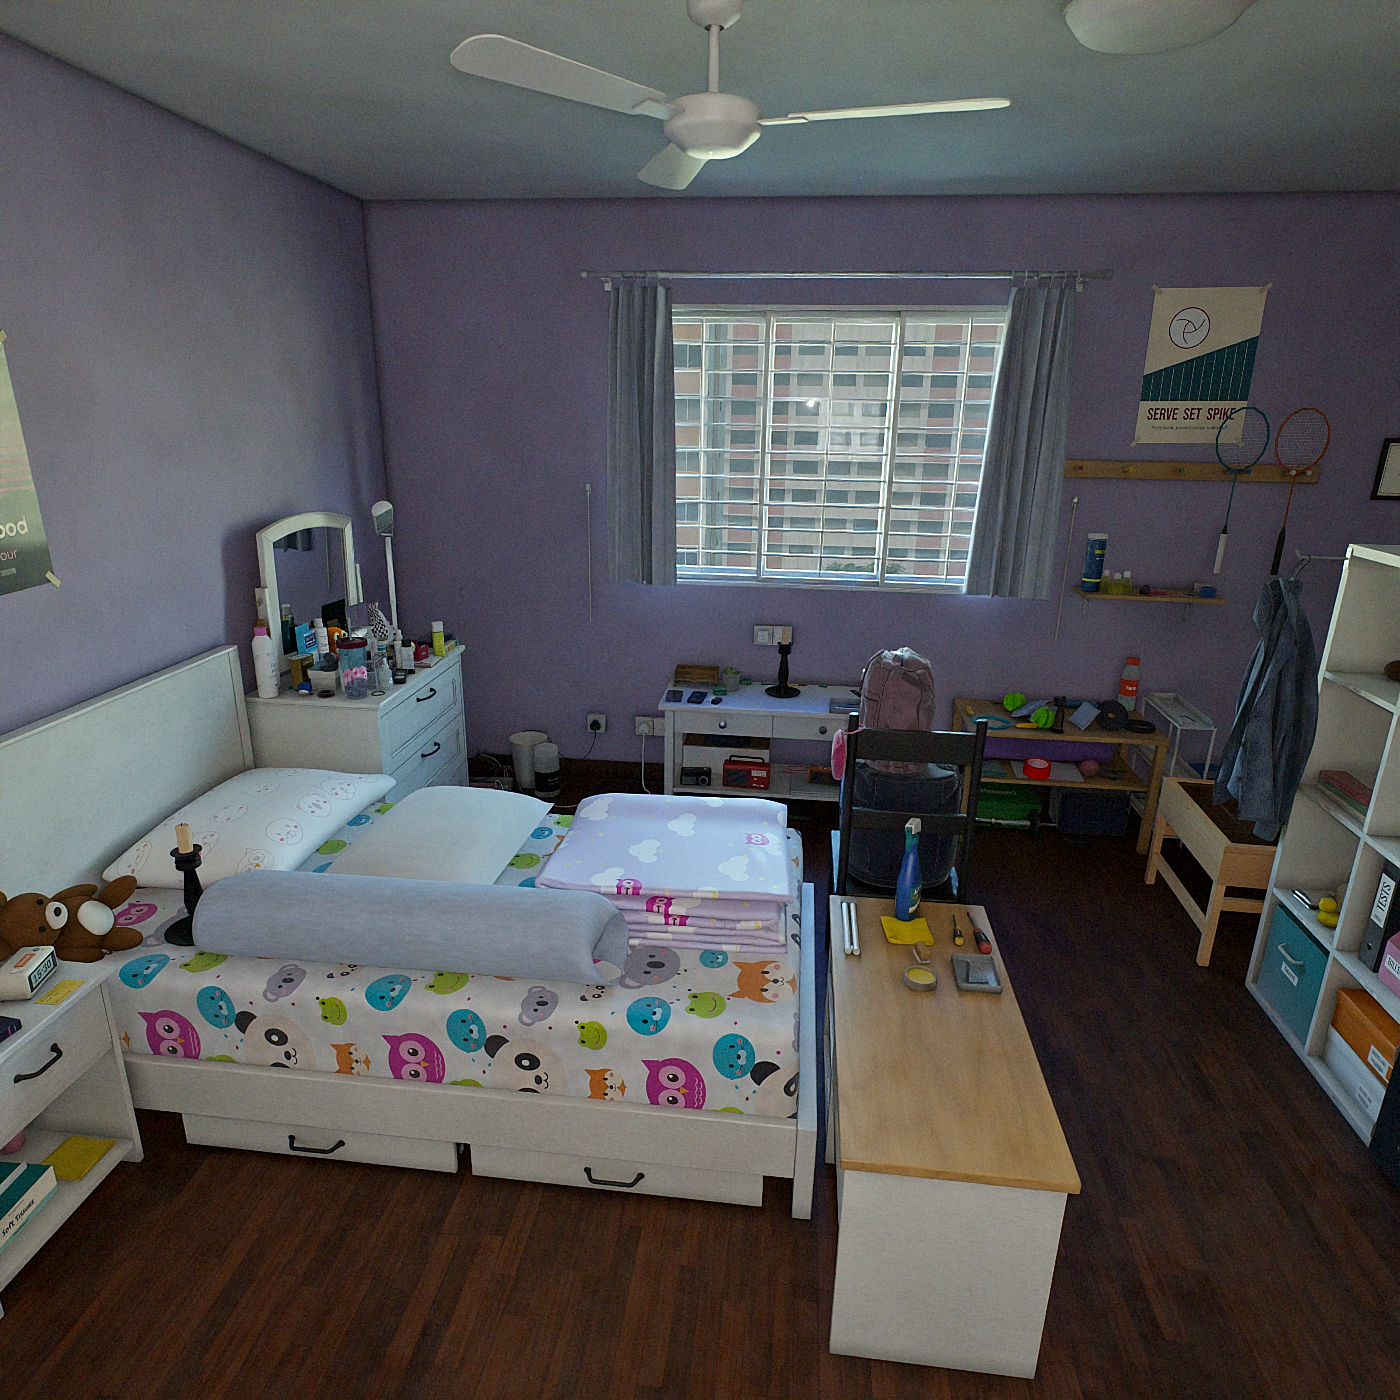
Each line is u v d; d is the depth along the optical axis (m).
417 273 3.957
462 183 3.558
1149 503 3.890
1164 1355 1.824
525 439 4.120
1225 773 2.812
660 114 1.851
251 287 3.155
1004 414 3.784
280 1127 2.234
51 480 2.358
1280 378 3.686
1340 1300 1.943
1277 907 2.858
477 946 2.125
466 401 4.099
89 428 2.474
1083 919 3.386
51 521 2.365
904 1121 1.738
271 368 3.297
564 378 4.018
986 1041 1.962
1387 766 2.363
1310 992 2.657
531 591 4.336
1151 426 3.796
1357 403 3.681
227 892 2.224
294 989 2.144
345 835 2.907
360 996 2.125
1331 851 2.810
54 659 2.397
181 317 2.813
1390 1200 2.193
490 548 4.295
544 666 4.444
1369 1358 1.824
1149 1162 2.293
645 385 3.848
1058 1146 1.685
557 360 3.999
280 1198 2.150
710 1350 1.819
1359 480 3.766
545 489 4.179
